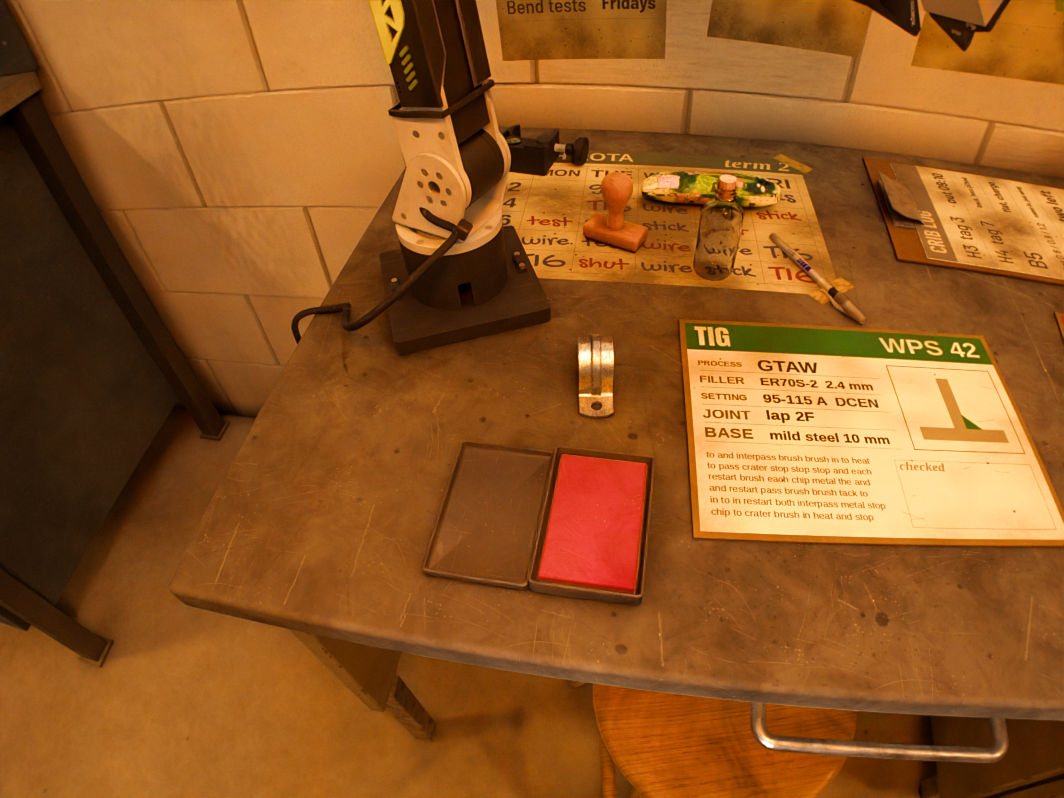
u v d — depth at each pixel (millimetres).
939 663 352
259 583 418
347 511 453
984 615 368
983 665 348
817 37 686
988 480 431
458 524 437
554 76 791
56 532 1069
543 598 402
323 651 604
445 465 475
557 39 750
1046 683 335
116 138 961
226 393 1484
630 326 563
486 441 488
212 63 839
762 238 640
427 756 1018
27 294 962
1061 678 335
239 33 799
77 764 1002
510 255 614
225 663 1135
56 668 1125
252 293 1202
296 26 784
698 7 692
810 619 380
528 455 472
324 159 945
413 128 453
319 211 1024
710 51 730
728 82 755
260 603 408
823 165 739
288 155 948
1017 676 340
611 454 454
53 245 1003
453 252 518
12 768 992
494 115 476
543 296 571
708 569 408
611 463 450
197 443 1498
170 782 987
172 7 776
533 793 971
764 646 371
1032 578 381
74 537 1114
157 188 1034
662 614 390
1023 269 588
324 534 441
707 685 362
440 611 400
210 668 1128
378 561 425
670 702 643
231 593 413
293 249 1098
